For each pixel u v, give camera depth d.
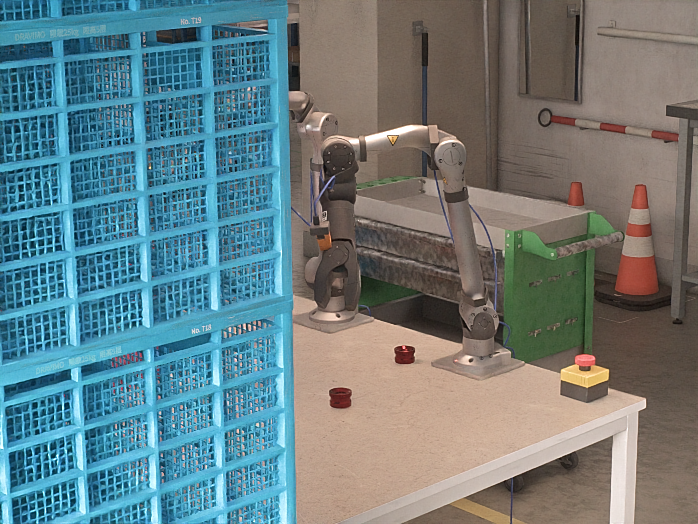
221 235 1.855
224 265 1.850
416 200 4.812
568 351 4.446
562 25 6.634
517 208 4.607
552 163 6.829
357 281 3.037
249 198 1.874
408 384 3.141
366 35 6.466
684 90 6.241
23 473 2.270
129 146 1.727
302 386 3.136
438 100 6.736
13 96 2.107
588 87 6.603
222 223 1.837
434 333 4.826
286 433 1.969
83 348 1.733
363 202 4.604
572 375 3.036
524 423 2.920
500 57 6.946
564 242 4.332
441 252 4.403
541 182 6.897
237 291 1.888
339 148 3.066
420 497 2.625
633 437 3.055
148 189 1.759
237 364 1.912
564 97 6.697
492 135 7.014
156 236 1.775
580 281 4.414
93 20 1.664
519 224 4.488
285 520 1.999
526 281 4.249
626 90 6.456
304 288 6.516
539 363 4.365
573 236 4.354
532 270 4.258
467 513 4.279
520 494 4.402
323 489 2.626
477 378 3.162
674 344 5.727
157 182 2.094
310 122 3.397
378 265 4.611
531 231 4.225
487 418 2.948
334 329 3.485
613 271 6.681
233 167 1.848
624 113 6.485
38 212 1.663
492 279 4.576
